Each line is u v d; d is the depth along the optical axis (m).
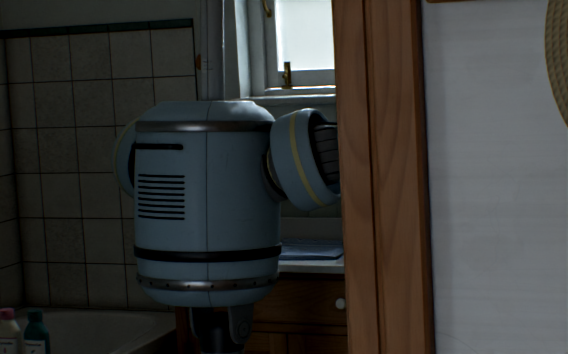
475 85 1.177
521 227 1.178
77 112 4.168
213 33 2.749
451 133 1.192
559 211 1.162
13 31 4.220
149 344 3.720
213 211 2.619
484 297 1.200
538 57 1.151
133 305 4.178
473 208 1.193
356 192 1.226
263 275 2.695
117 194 4.148
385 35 1.182
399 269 1.207
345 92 1.217
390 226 1.205
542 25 1.146
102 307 4.224
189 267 2.631
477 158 1.186
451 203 1.201
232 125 2.626
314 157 2.632
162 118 2.648
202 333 2.797
